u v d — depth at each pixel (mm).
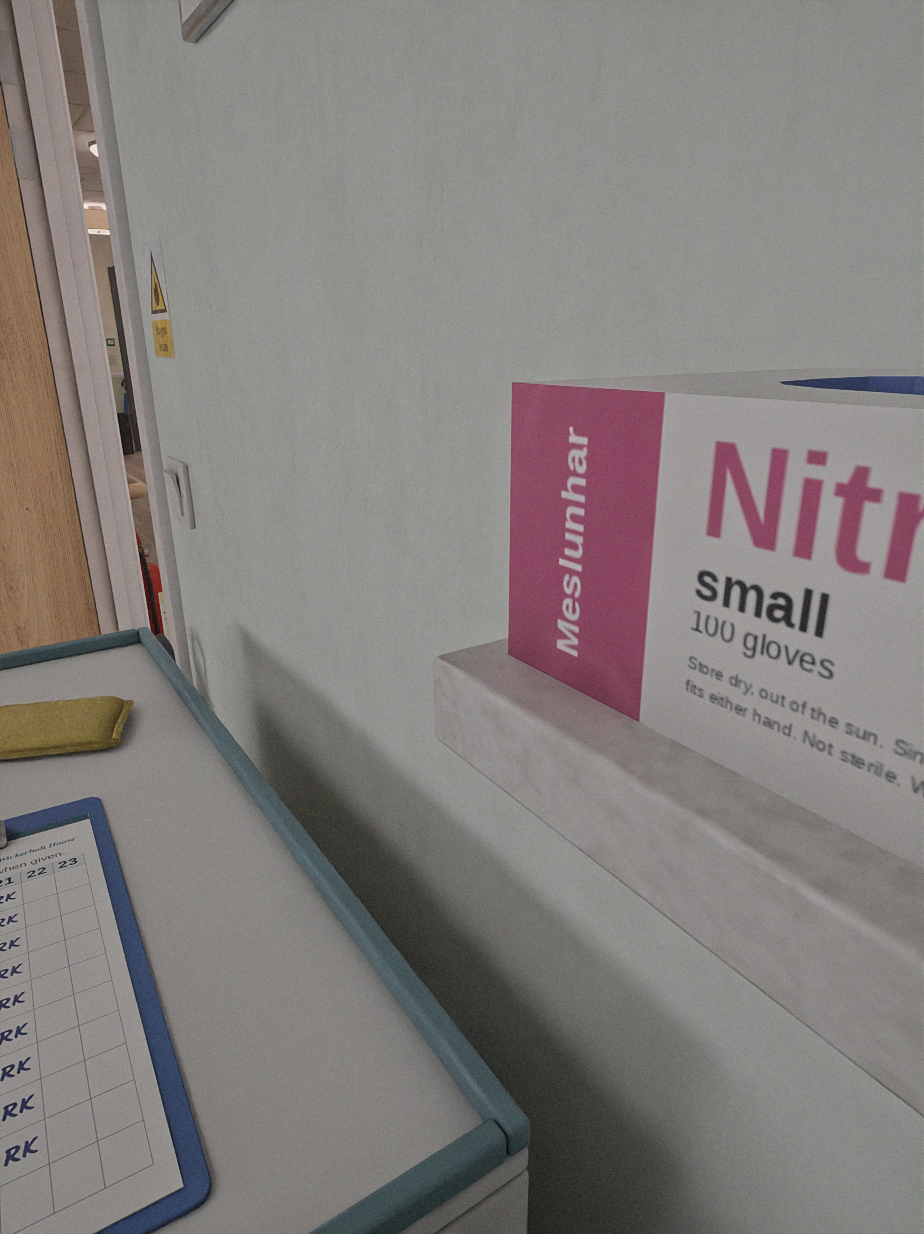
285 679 823
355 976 407
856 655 116
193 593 1109
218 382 818
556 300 361
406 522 527
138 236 979
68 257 1878
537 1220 566
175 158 793
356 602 625
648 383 162
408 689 575
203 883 477
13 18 1707
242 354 738
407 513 523
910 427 103
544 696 171
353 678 662
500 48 359
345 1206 299
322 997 394
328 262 549
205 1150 320
